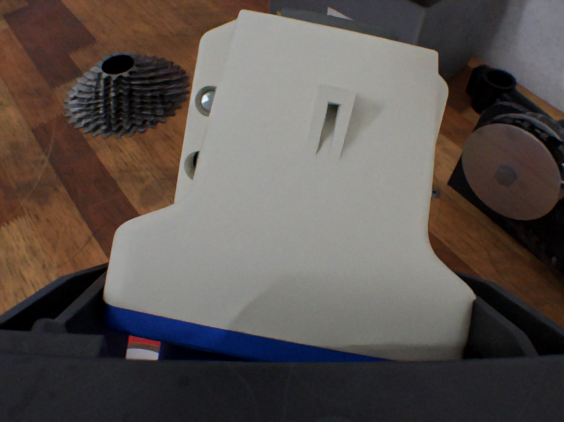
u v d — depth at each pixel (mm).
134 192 395
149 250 82
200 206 84
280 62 88
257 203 84
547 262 290
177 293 82
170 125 446
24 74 498
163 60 504
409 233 85
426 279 84
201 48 126
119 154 422
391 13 381
